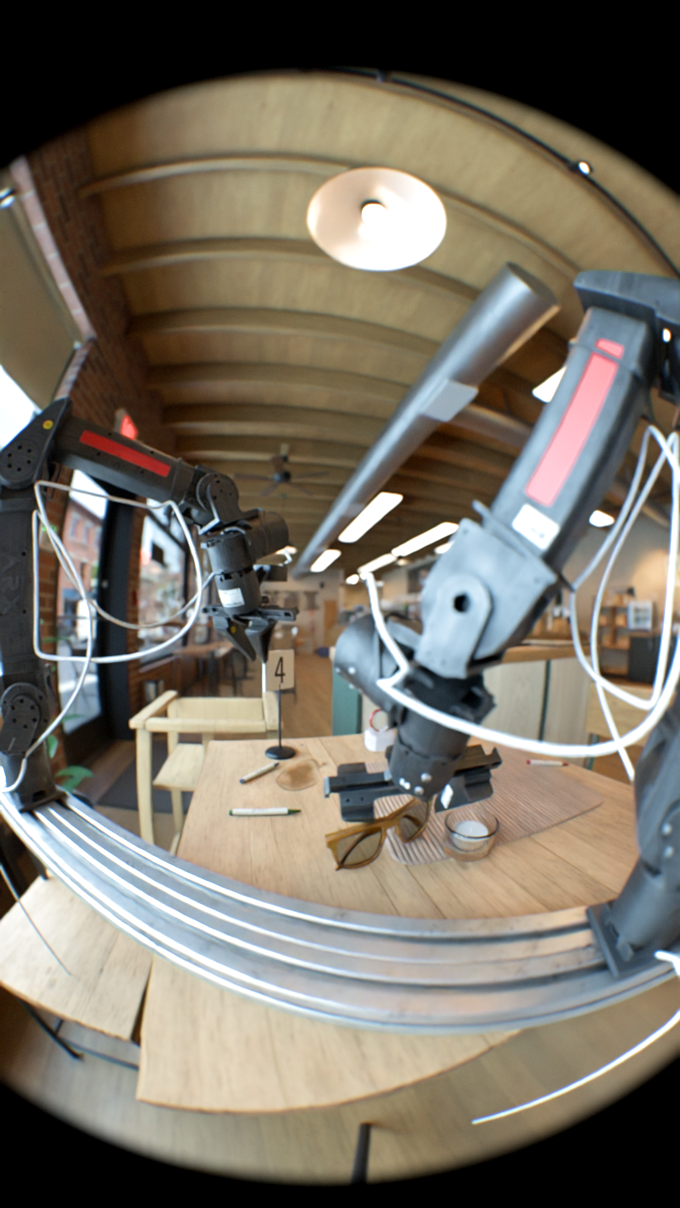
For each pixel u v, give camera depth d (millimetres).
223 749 564
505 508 149
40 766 234
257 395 2505
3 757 202
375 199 326
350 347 1888
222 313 1406
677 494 104
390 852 273
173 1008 82
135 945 277
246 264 1048
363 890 222
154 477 318
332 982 105
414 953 119
